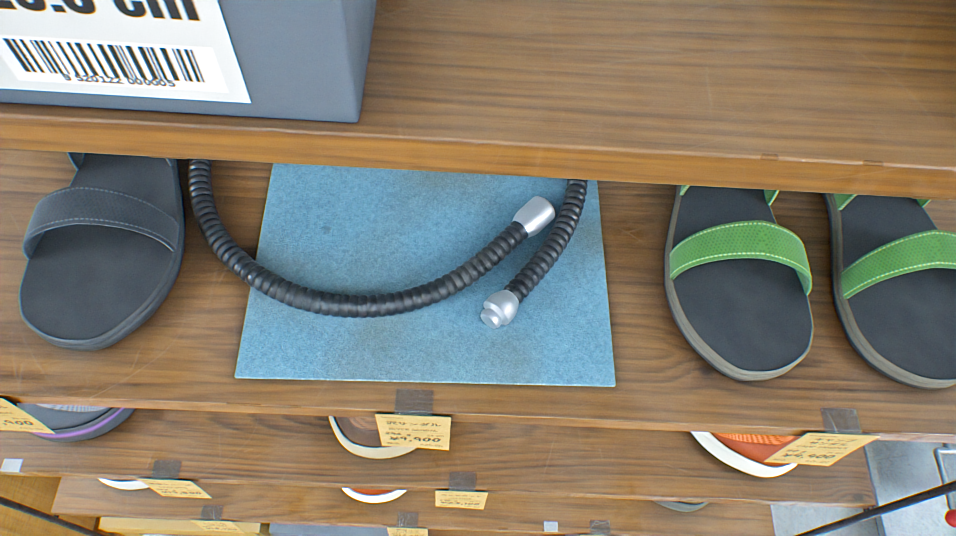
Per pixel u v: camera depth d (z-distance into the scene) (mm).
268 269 521
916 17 266
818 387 503
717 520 916
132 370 483
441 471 696
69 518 1551
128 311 484
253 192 557
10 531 1341
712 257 495
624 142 230
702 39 255
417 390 486
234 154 236
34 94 220
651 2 263
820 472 716
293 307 507
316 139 228
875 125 239
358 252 532
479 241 542
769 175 238
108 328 476
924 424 494
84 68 208
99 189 480
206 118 226
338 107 221
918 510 1027
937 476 1053
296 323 502
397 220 547
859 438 493
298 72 208
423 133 227
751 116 238
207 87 214
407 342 499
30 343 488
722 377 503
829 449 518
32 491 1406
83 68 209
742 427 488
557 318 514
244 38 197
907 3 270
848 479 714
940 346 505
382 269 526
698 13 261
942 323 516
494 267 532
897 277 535
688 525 911
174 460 688
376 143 229
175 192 535
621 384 496
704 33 256
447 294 505
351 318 506
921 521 1020
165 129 226
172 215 526
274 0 185
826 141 235
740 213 555
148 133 228
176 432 701
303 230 539
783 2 266
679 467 711
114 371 482
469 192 563
